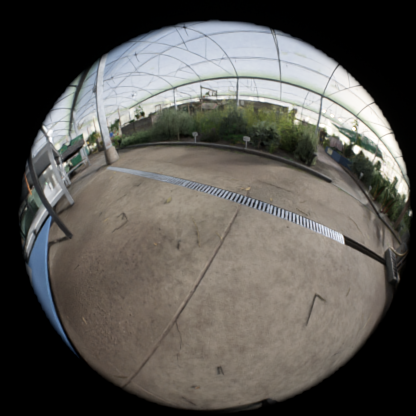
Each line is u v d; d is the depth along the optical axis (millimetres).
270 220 502
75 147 1052
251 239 439
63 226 316
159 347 175
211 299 298
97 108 555
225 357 168
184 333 221
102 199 637
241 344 197
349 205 607
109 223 484
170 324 238
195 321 250
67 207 613
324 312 206
